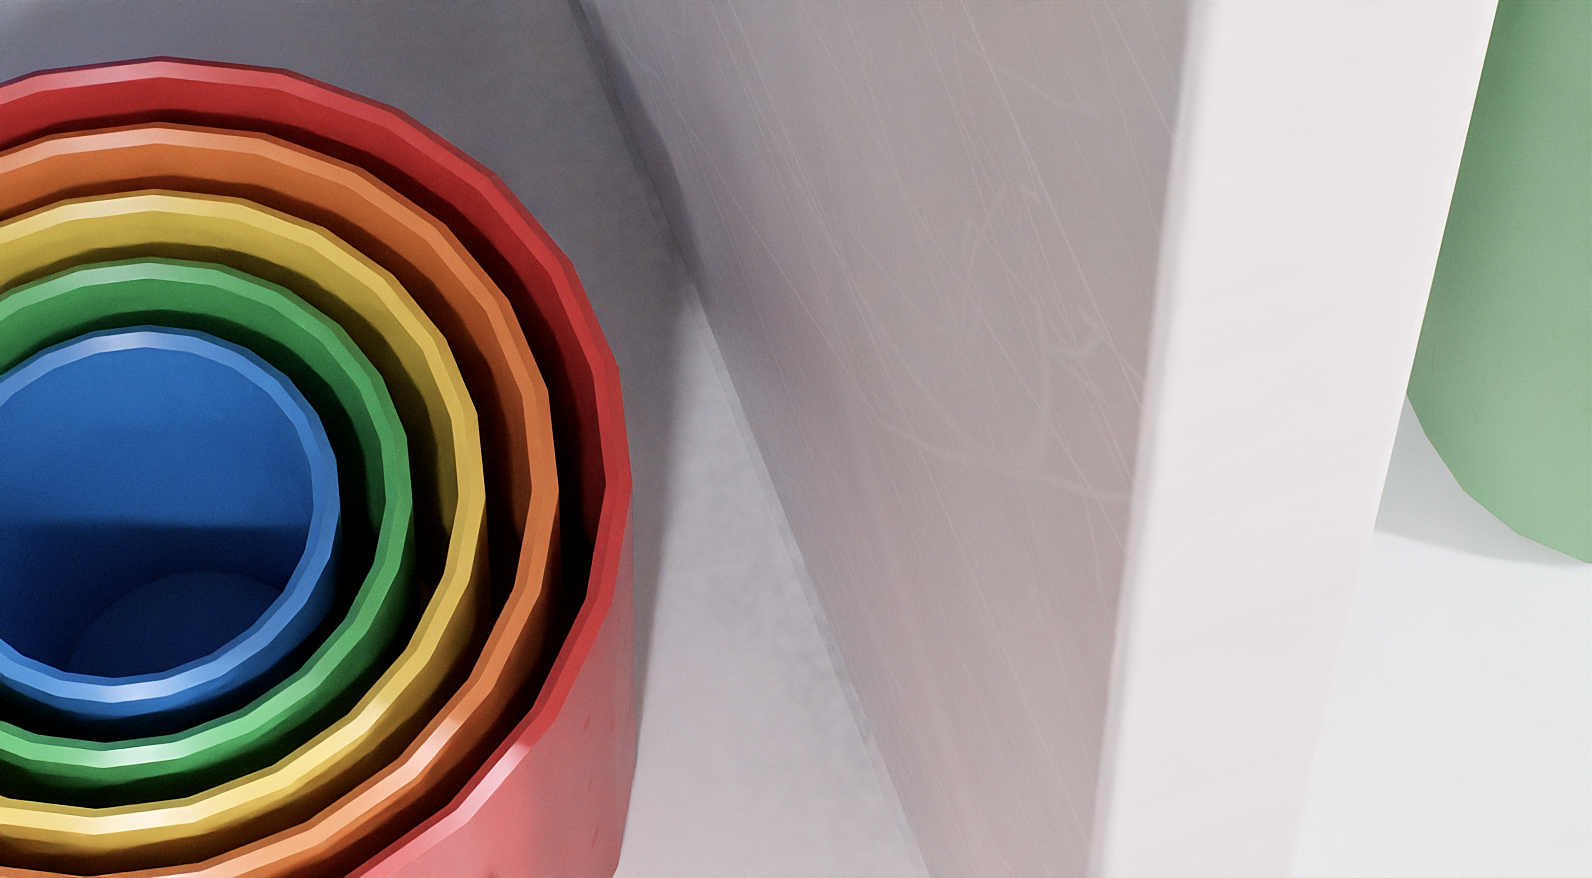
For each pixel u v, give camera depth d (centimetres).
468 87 42.3
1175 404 23.4
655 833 38.2
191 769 32.8
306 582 33.3
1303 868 37.9
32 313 34.6
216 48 42.6
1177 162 21.2
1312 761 29.3
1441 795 38.2
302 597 33.2
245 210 34.7
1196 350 22.9
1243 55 20.3
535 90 42.2
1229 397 23.6
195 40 42.6
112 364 34.6
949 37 25.5
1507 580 39.3
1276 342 23.2
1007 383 27.1
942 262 28.0
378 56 42.5
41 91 35.2
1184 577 25.6
